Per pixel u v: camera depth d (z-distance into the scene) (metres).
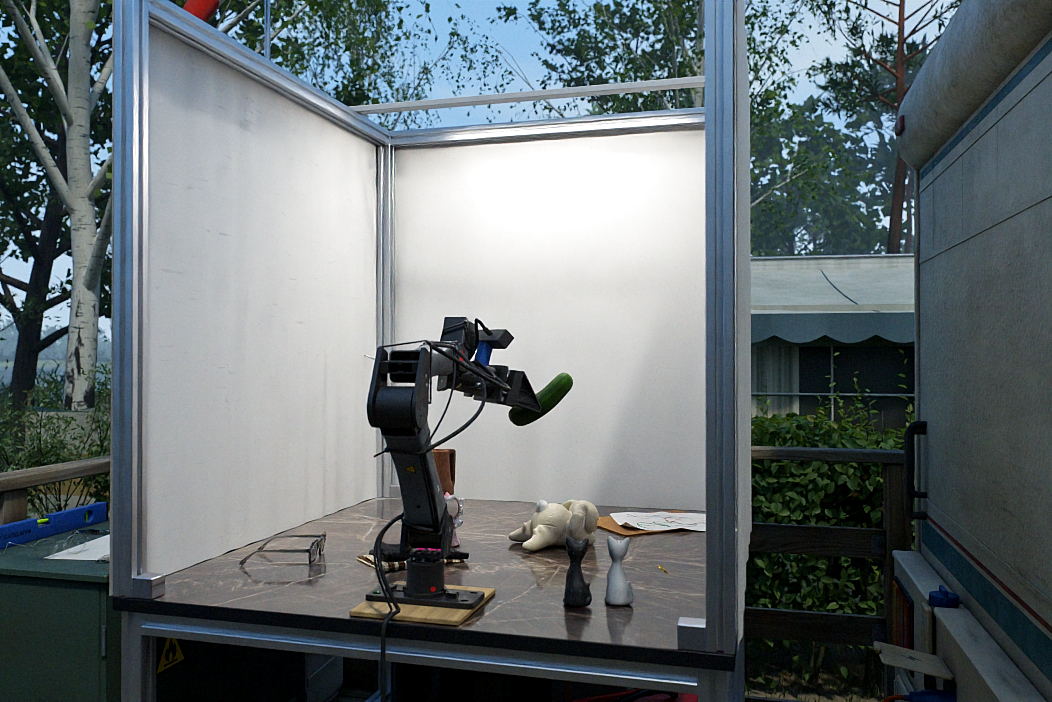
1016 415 1.606
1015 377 1.611
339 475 2.309
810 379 5.363
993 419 1.756
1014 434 1.618
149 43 1.592
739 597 1.259
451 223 2.506
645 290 2.346
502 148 2.463
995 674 1.551
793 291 6.646
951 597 1.968
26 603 1.847
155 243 1.607
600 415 2.381
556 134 2.399
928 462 2.391
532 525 1.870
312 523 2.130
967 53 1.703
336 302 2.287
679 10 15.378
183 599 1.475
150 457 1.593
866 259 7.560
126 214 1.490
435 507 1.372
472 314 2.483
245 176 1.887
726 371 1.210
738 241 1.256
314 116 2.180
